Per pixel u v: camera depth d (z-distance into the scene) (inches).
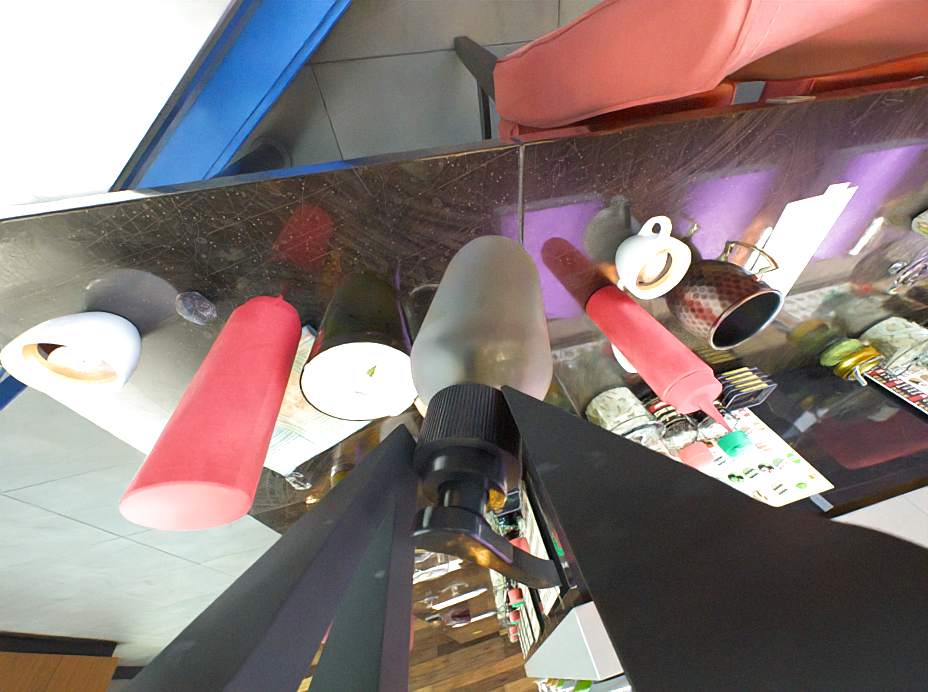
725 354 22.87
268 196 9.85
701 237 15.12
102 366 10.43
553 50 12.90
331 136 31.51
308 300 12.44
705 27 6.84
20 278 9.71
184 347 12.49
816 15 6.68
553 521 20.36
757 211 14.89
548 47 13.39
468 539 2.42
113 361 9.93
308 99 29.32
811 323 22.89
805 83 22.42
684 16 7.22
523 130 19.89
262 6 19.72
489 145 10.69
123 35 8.85
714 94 21.22
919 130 14.06
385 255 11.99
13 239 9.06
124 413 13.85
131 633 104.87
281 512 22.55
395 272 12.54
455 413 3.00
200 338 12.40
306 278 11.84
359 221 10.97
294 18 20.35
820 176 14.43
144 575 81.12
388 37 27.90
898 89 12.56
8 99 9.11
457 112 32.69
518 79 16.64
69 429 46.75
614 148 11.41
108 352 9.84
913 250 19.96
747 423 23.91
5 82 8.90
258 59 21.15
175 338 12.16
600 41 10.05
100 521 62.54
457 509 2.44
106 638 102.54
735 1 6.28
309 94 29.11
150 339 11.95
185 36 9.13
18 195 10.48
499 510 25.59
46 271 9.75
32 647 88.70
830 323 23.56
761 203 14.64
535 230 12.79
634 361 13.20
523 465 26.10
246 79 21.63
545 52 13.57
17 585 70.32
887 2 7.10
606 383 21.61
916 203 17.16
